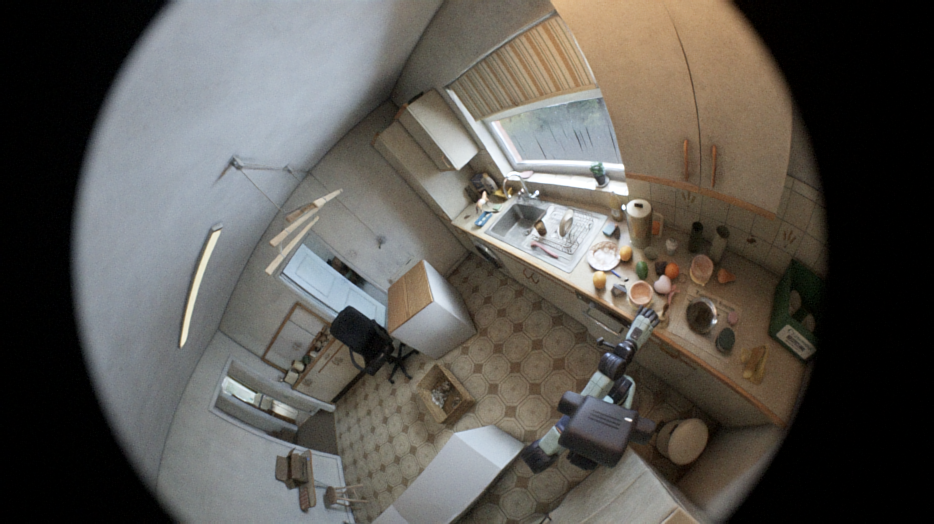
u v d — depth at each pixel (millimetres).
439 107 1560
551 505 746
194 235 541
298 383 2537
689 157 305
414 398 2248
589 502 339
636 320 510
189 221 451
